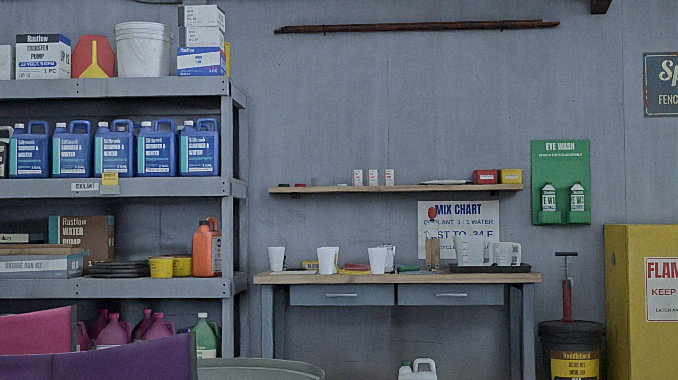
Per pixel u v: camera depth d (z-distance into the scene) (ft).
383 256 13.518
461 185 14.452
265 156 15.332
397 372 15.058
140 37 13.652
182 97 15.296
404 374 13.852
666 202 14.883
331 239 15.209
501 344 14.967
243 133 15.062
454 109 15.160
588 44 15.058
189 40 13.592
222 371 9.006
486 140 15.107
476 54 15.170
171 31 14.160
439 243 14.669
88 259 14.658
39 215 15.542
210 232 13.614
